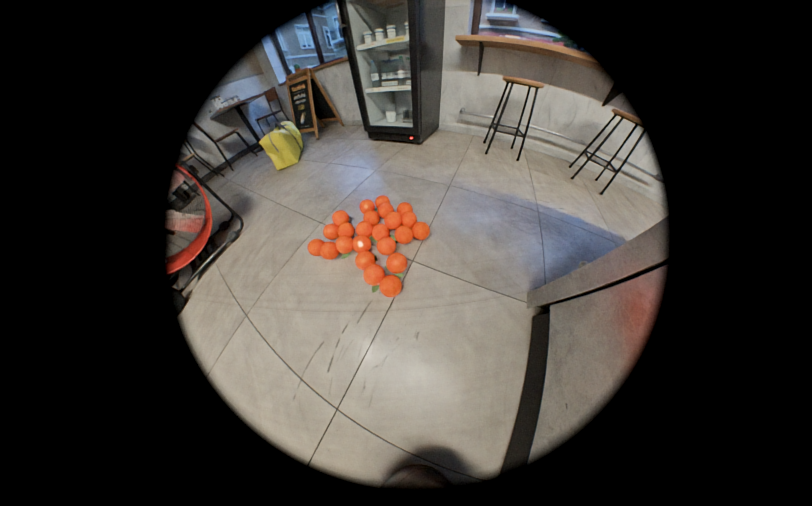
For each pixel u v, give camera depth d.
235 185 1.126
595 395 0.133
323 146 1.416
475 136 1.402
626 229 0.633
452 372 0.358
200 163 1.238
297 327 0.427
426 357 0.386
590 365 0.169
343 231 0.585
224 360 0.322
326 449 0.226
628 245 0.173
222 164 1.517
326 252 0.523
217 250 0.578
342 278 0.539
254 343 0.377
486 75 0.950
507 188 0.845
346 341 0.411
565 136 0.939
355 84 0.917
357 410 0.298
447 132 1.467
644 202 0.819
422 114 1.038
